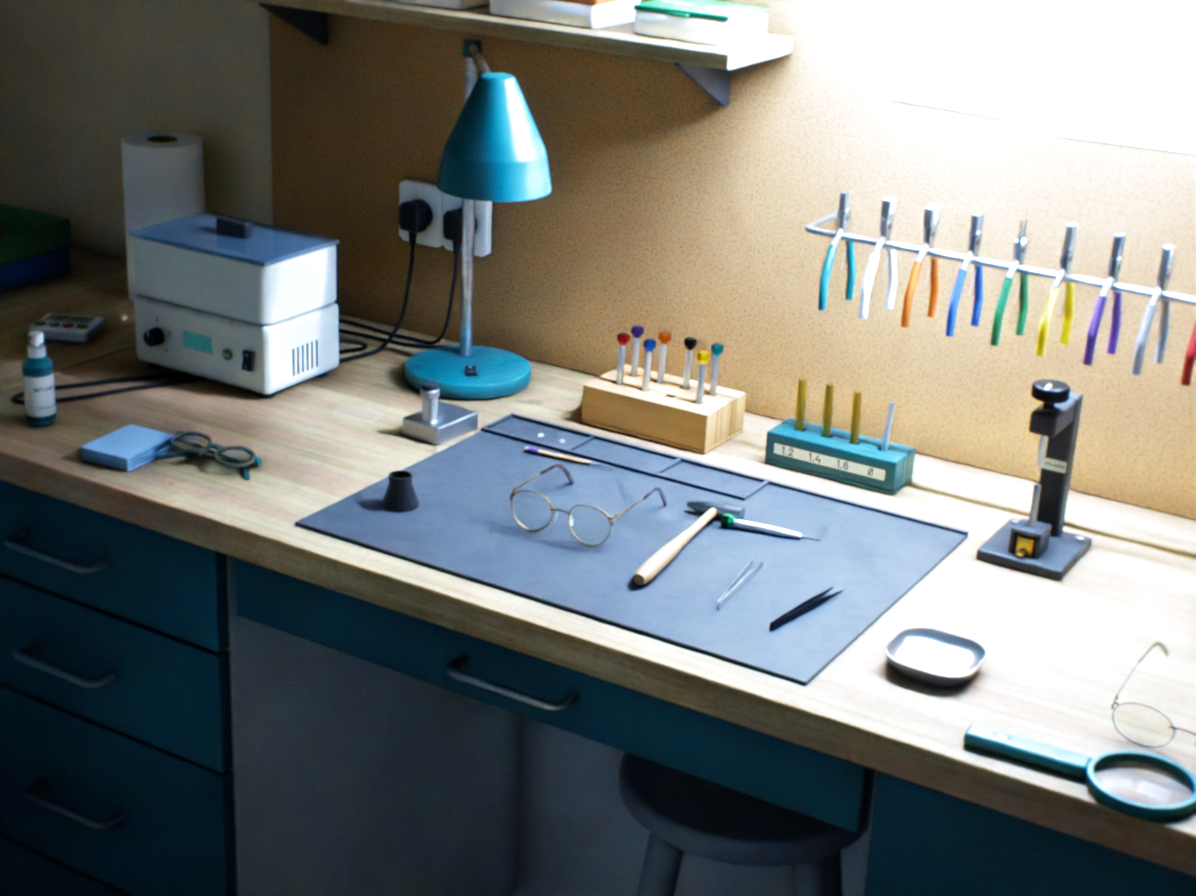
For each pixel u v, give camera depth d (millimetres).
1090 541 1922
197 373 2277
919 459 2149
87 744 2149
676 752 1708
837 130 2100
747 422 2240
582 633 1696
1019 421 2086
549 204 2336
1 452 2048
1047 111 1967
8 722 2218
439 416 2149
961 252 2064
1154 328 1974
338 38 2436
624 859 2577
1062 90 1951
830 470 2072
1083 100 1943
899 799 1580
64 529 2059
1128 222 1956
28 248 2621
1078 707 1606
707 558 1854
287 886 2193
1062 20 1931
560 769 2591
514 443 2129
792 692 1609
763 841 1894
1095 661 1689
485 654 1798
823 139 2112
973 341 2087
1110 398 2022
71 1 2693
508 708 1802
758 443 2175
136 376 2283
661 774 2009
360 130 2461
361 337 2483
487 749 2535
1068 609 1790
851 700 1600
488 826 2587
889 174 2082
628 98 2231
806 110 2113
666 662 1651
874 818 1599
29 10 2743
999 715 1587
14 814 2266
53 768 2197
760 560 1855
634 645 1679
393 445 2117
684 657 1661
